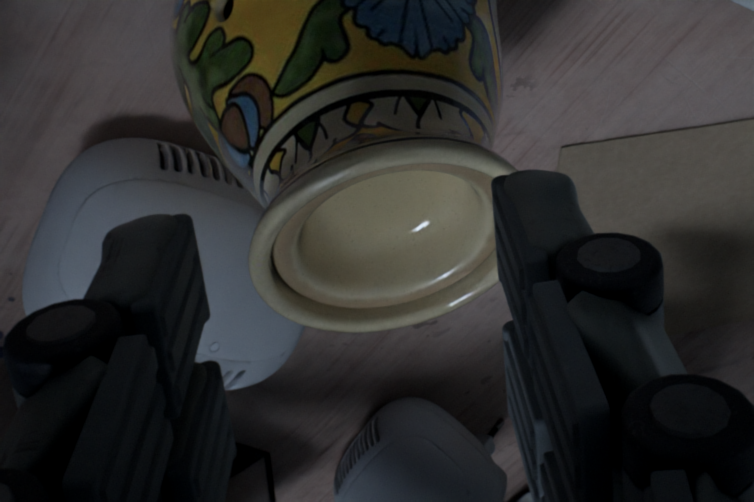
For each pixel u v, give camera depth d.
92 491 0.112
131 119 0.354
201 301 0.170
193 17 0.282
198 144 0.371
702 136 0.441
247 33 0.269
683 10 0.387
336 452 0.554
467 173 0.255
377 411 0.535
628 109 0.418
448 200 0.283
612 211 0.462
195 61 0.282
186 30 0.285
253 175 0.273
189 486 0.154
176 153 0.354
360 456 0.518
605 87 0.405
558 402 0.126
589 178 0.441
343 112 0.256
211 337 0.345
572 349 0.127
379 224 0.285
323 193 0.246
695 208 0.477
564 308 0.136
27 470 0.116
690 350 0.578
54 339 0.135
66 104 0.343
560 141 0.421
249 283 0.352
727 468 0.108
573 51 0.387
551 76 0.393
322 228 0.277
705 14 0.391
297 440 0.535
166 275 0.152
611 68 0.399
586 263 0.143
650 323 0.138
